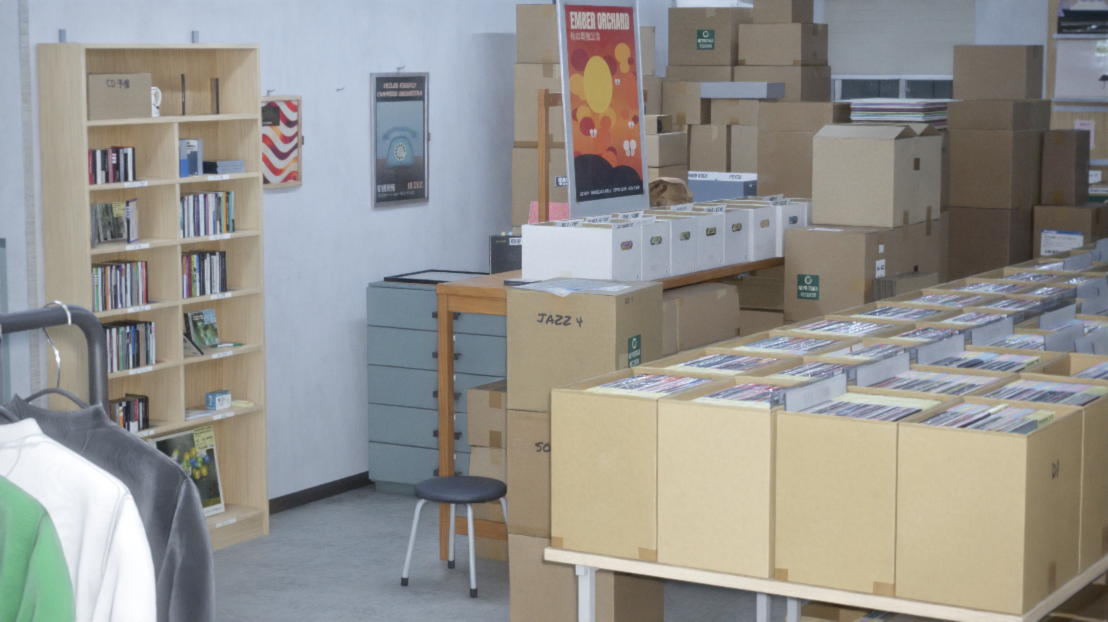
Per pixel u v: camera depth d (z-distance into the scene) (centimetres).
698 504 407.9
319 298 810.5
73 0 686.3
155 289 715.3
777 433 397.2
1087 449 403.8
